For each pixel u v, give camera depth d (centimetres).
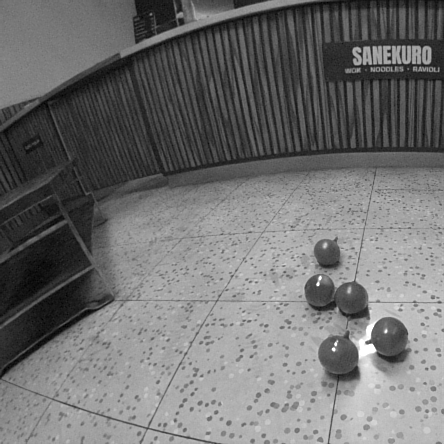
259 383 57.3
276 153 153.0
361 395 55.3
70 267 67.8
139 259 98.4
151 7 205.4
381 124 142.2
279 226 109.2
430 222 107.2
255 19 102.3
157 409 51.4
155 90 121.1
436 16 102.8
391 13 102.6
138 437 46.1
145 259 97.9
